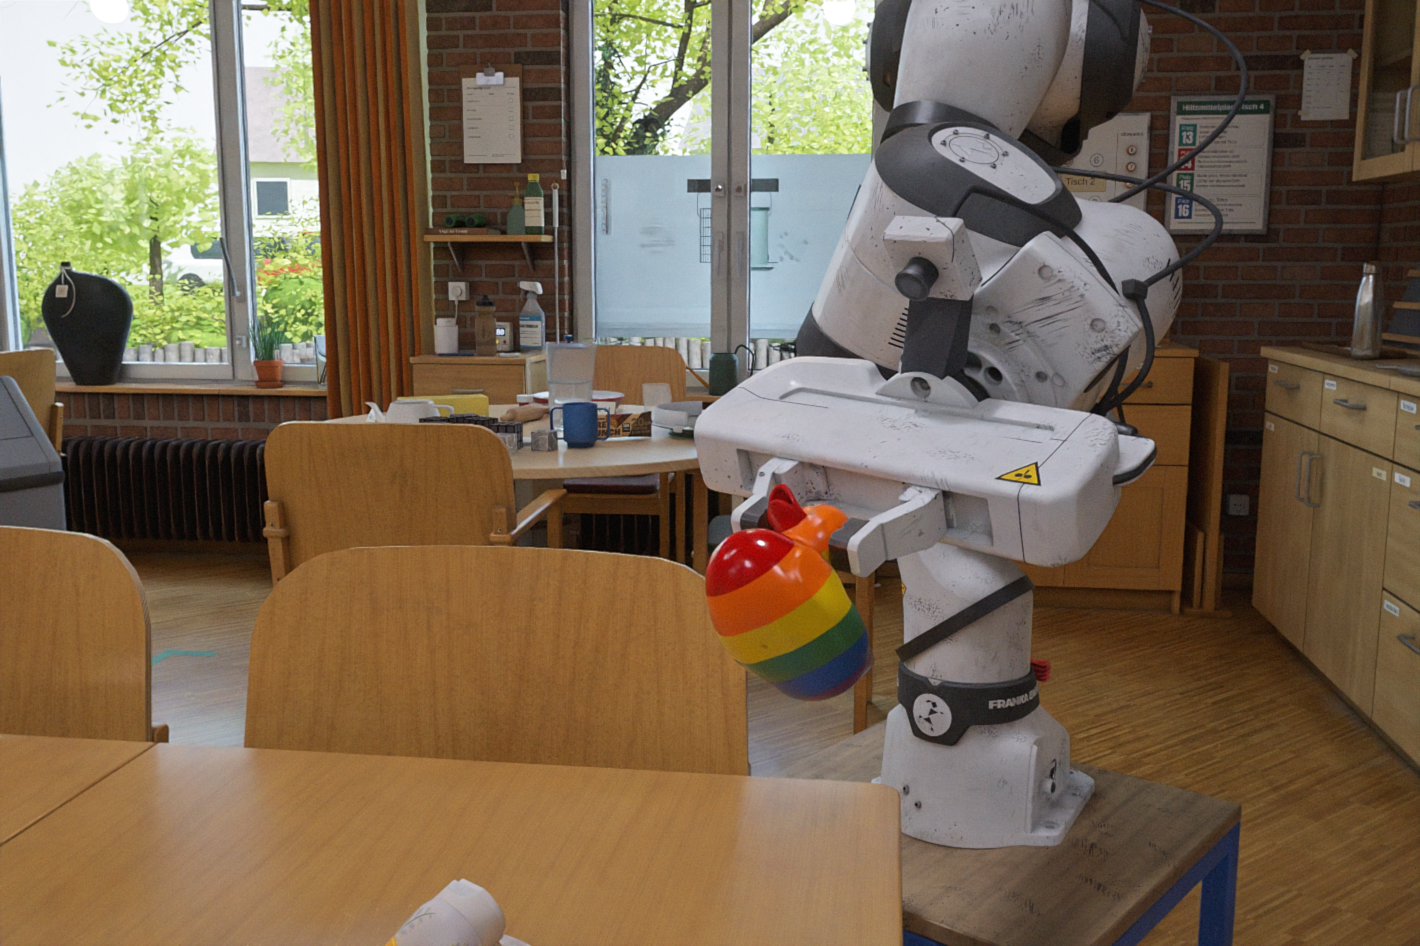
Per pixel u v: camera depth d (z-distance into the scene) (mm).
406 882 828
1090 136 4435
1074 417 561
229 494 4876
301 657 1115
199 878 833
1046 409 574
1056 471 524
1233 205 4405
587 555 1101
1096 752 3056
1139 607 4307
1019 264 586
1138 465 546
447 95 4736
